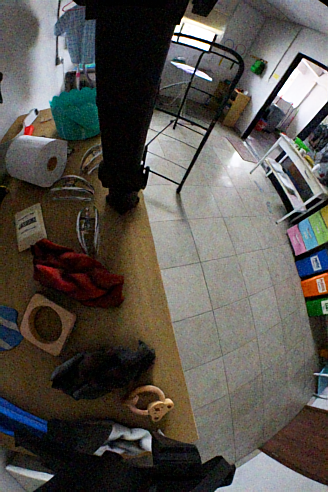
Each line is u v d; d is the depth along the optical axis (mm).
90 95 367
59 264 234
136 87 85
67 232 298
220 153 1983
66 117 302
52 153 265
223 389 973
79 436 63
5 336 194
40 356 207
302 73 1698
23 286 242
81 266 248
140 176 211
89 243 301
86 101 385
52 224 296
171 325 283
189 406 228
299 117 2918
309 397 1009
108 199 335
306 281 1454
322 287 1225
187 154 1782
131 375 202
